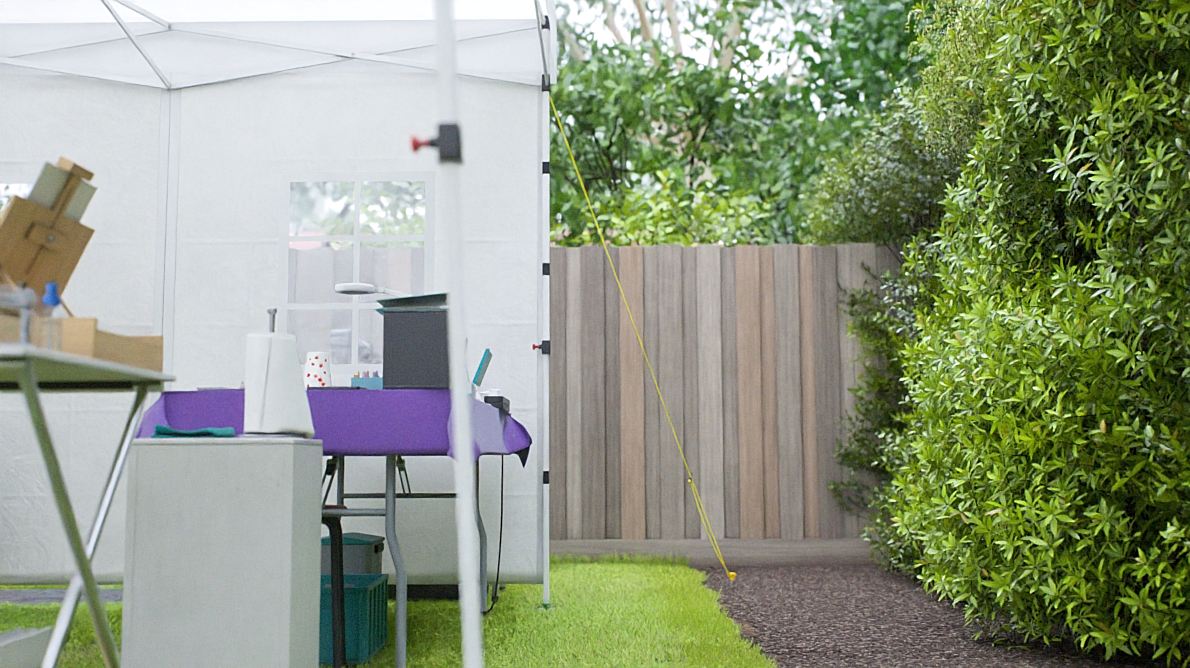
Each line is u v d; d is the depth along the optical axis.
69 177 2.195
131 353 2.181
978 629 3.933
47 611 4.379
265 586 2.556
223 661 2.541
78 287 4.677
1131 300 3.195
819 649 3.536
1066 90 3.436
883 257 6.460
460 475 1.550
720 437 6.357
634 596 4.860
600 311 6.433
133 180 4.720
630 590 5.057
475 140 4.719
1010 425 3.388
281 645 2.542
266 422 2.630
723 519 6.312
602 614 4.289
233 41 4.789
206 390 2.968
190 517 2.573
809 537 6.311
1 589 5.291
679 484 6.334
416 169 4.709
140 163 4.726
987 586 3.575
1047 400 3.371
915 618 4.207
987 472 3.649
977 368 3.778
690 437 6.371
